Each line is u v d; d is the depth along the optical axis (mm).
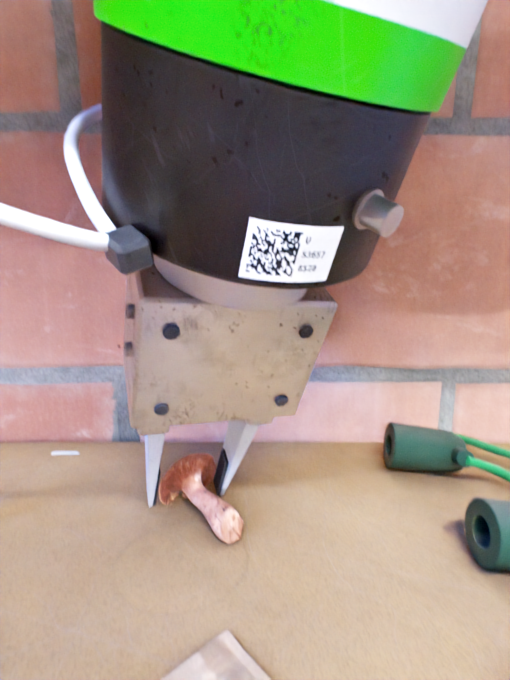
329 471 305
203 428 379
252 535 235
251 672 156
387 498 272
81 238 114
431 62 101
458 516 254
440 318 362
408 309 360
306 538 233
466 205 345
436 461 289
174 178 110
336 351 366
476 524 217
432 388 374
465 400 377
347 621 181
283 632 175
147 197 117
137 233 121
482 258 353
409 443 290
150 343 155
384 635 175
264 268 120
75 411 375
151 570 209
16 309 358
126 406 375
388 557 219
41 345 364
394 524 246
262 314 162
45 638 173
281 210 111
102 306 359
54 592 196
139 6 94
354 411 378
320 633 175
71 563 214
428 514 256
